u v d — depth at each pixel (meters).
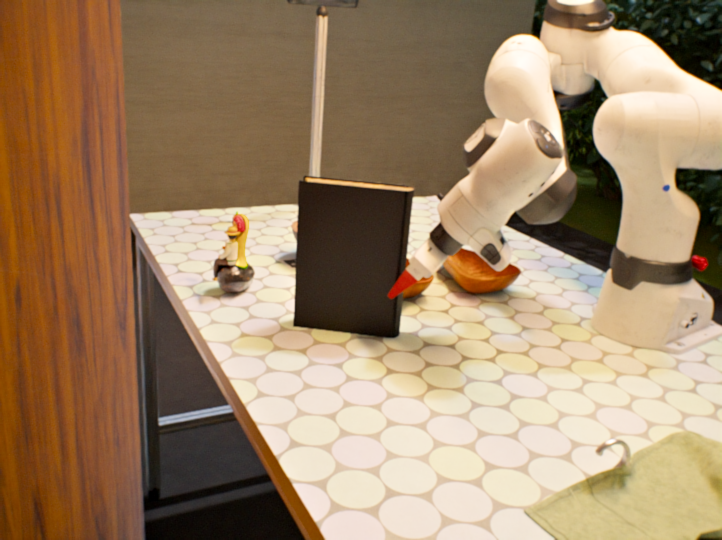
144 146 3.978
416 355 1.030
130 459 1.050
